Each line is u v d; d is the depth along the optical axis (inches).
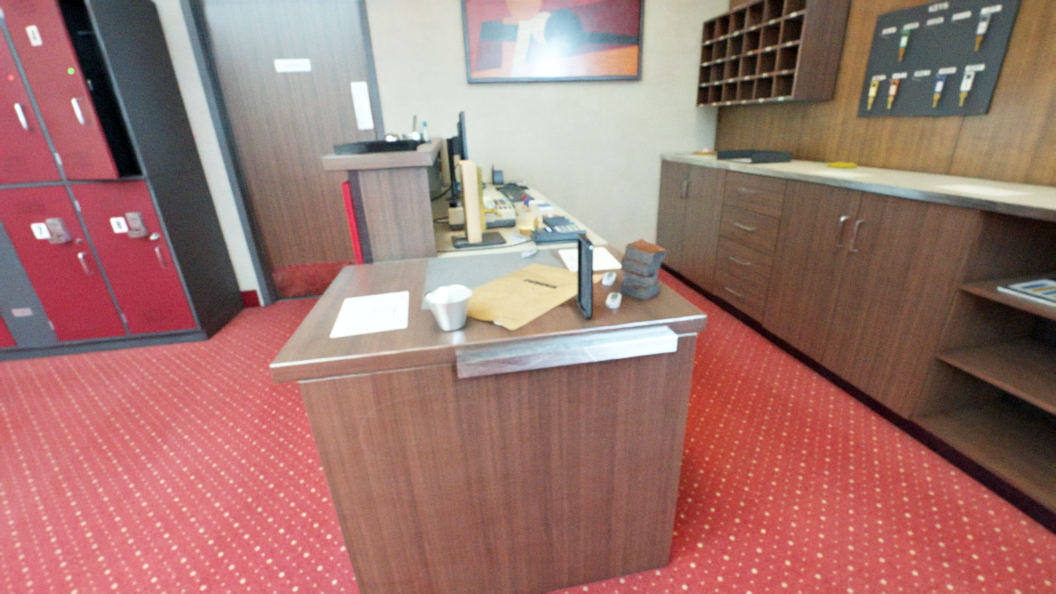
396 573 38.97
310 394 31.02
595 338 33.70
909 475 55.87
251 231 112.98
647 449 39.01
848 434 63.68
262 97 105.58
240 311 116.76
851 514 50.80
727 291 100.56
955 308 54.16
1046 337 57.07
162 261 90.80
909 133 72.11
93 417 73.94
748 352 87.25
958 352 56.11
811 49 81.73
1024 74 56.21
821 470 57.42
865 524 49.44
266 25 100.48
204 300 100.93
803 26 80.04
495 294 40.49
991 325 56.61
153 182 87.23
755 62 98.70
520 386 34.05
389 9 100.95
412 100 108.86
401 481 35.30
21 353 94.31
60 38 71.56
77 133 78.35
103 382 84.78
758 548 47.33
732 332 95.64
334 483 34.18
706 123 124.84
